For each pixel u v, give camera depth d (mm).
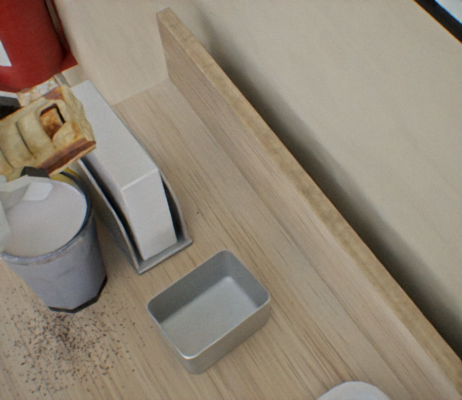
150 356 637
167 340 615
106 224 702
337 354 627
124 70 1228
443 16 377
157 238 666
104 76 1423
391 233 598
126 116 782
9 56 1517
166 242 679
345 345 631
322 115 607
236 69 739
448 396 532
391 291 555
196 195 722
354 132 569
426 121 470
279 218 690
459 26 370
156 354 638
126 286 675
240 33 683
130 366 634
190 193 724
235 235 695
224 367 627
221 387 618
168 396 617
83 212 596
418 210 537
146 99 792
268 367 625
